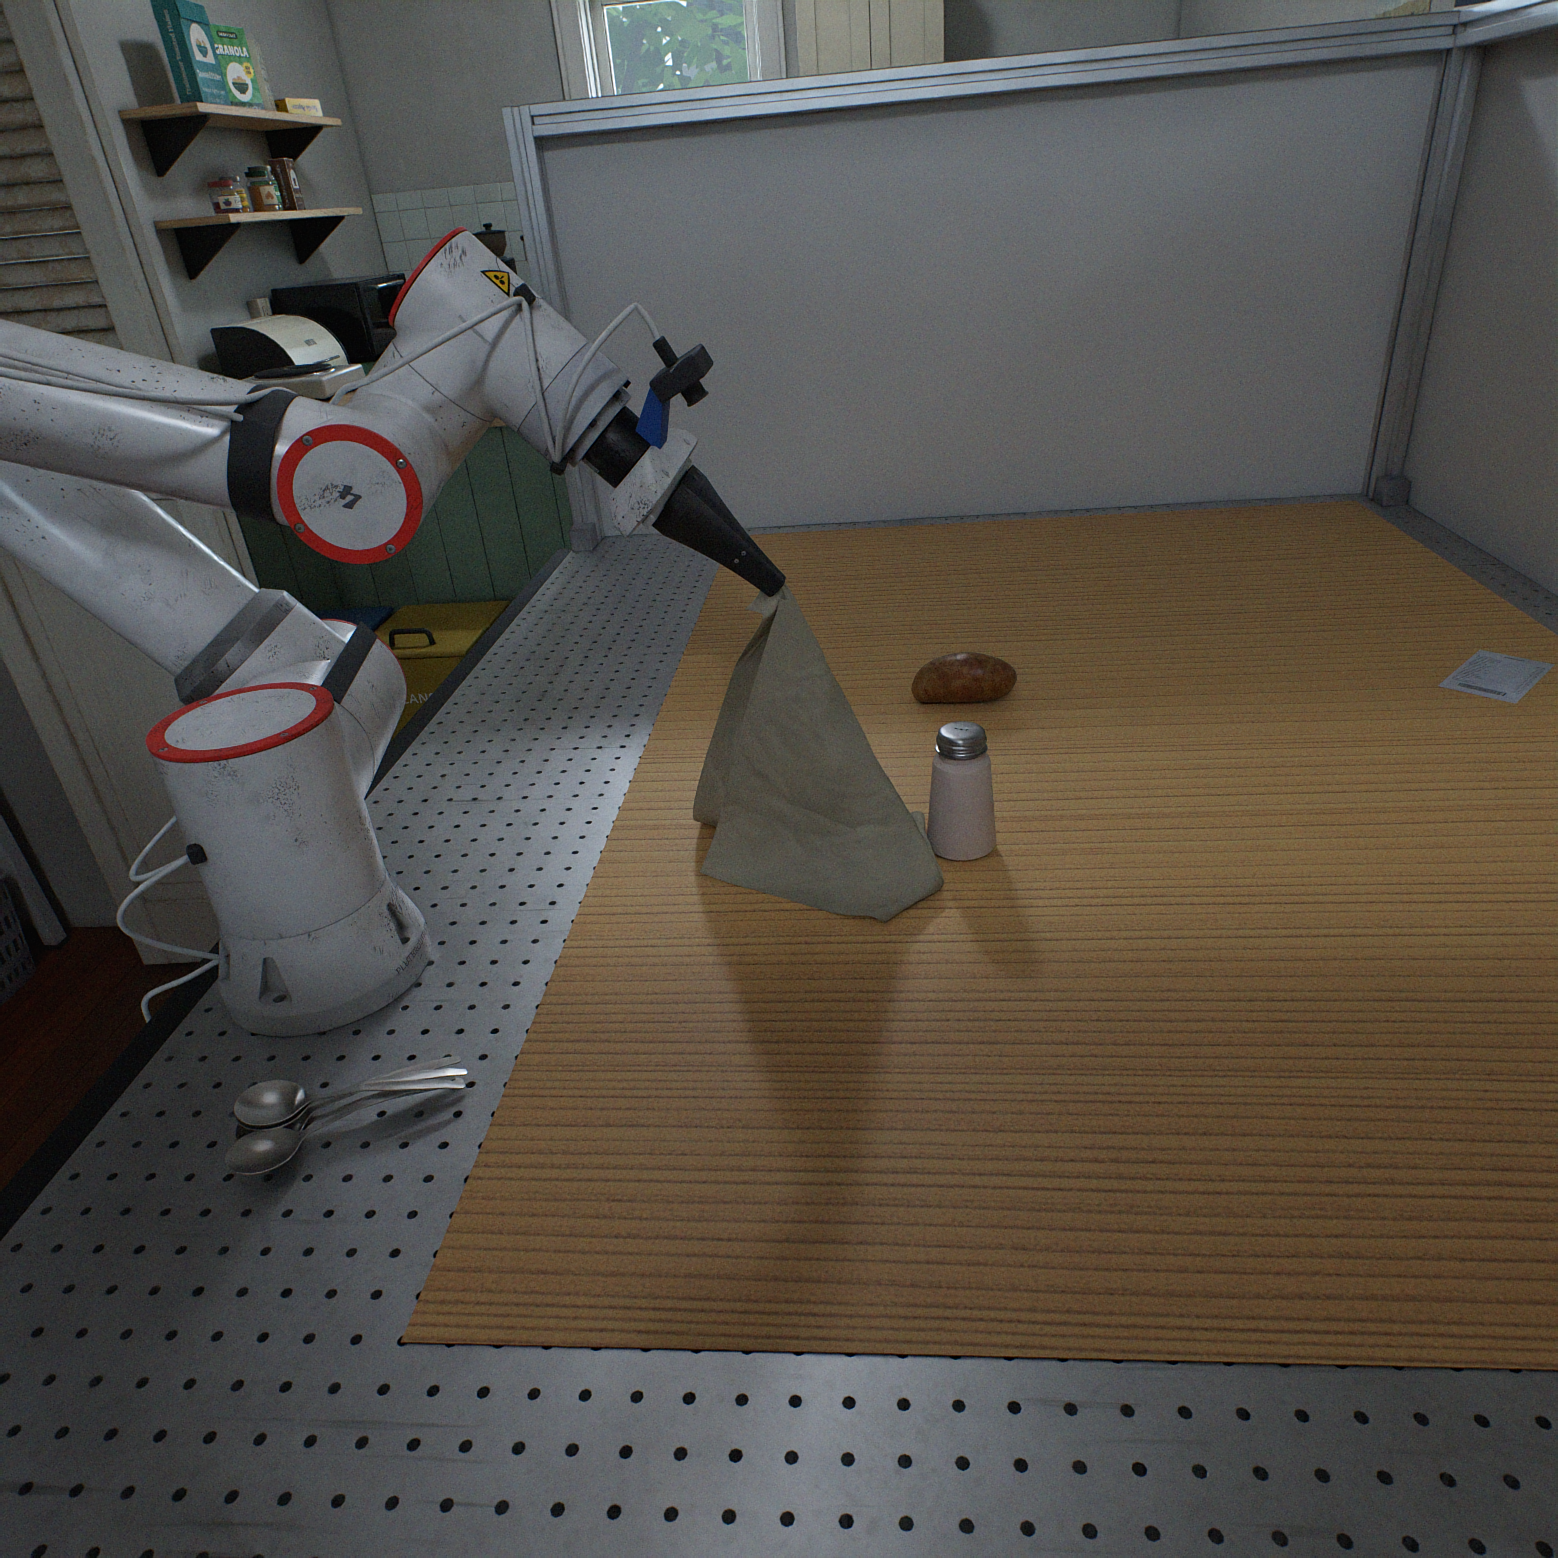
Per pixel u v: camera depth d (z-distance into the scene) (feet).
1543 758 3.118
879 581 4.956
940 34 12.257
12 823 7.229
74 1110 2.338
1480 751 3.181
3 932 7.155
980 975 2.473
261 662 2.604
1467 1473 1.481
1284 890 2.664
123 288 5.084
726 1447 1.591
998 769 3.315
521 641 4.646
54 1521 1.574
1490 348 4.585
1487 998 2.279
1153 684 3.761
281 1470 1.612
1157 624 4.238
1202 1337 1.677
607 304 5.420
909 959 2.544
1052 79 4.713
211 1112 2.286
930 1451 1.563
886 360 5.449
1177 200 5.013
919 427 5.596
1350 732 3.345
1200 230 5.065
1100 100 4.846
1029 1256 1.825
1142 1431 1.564
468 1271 1.887
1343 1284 1.736
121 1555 1.525
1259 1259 1.786
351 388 2.170
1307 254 5.080
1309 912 2.580
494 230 13.750
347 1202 2.046
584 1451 1.602
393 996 2.563
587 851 3.091
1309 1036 2.223
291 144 12.114
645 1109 2.190
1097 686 3.782
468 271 2.220
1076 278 5.203
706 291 5.356
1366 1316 1.686
